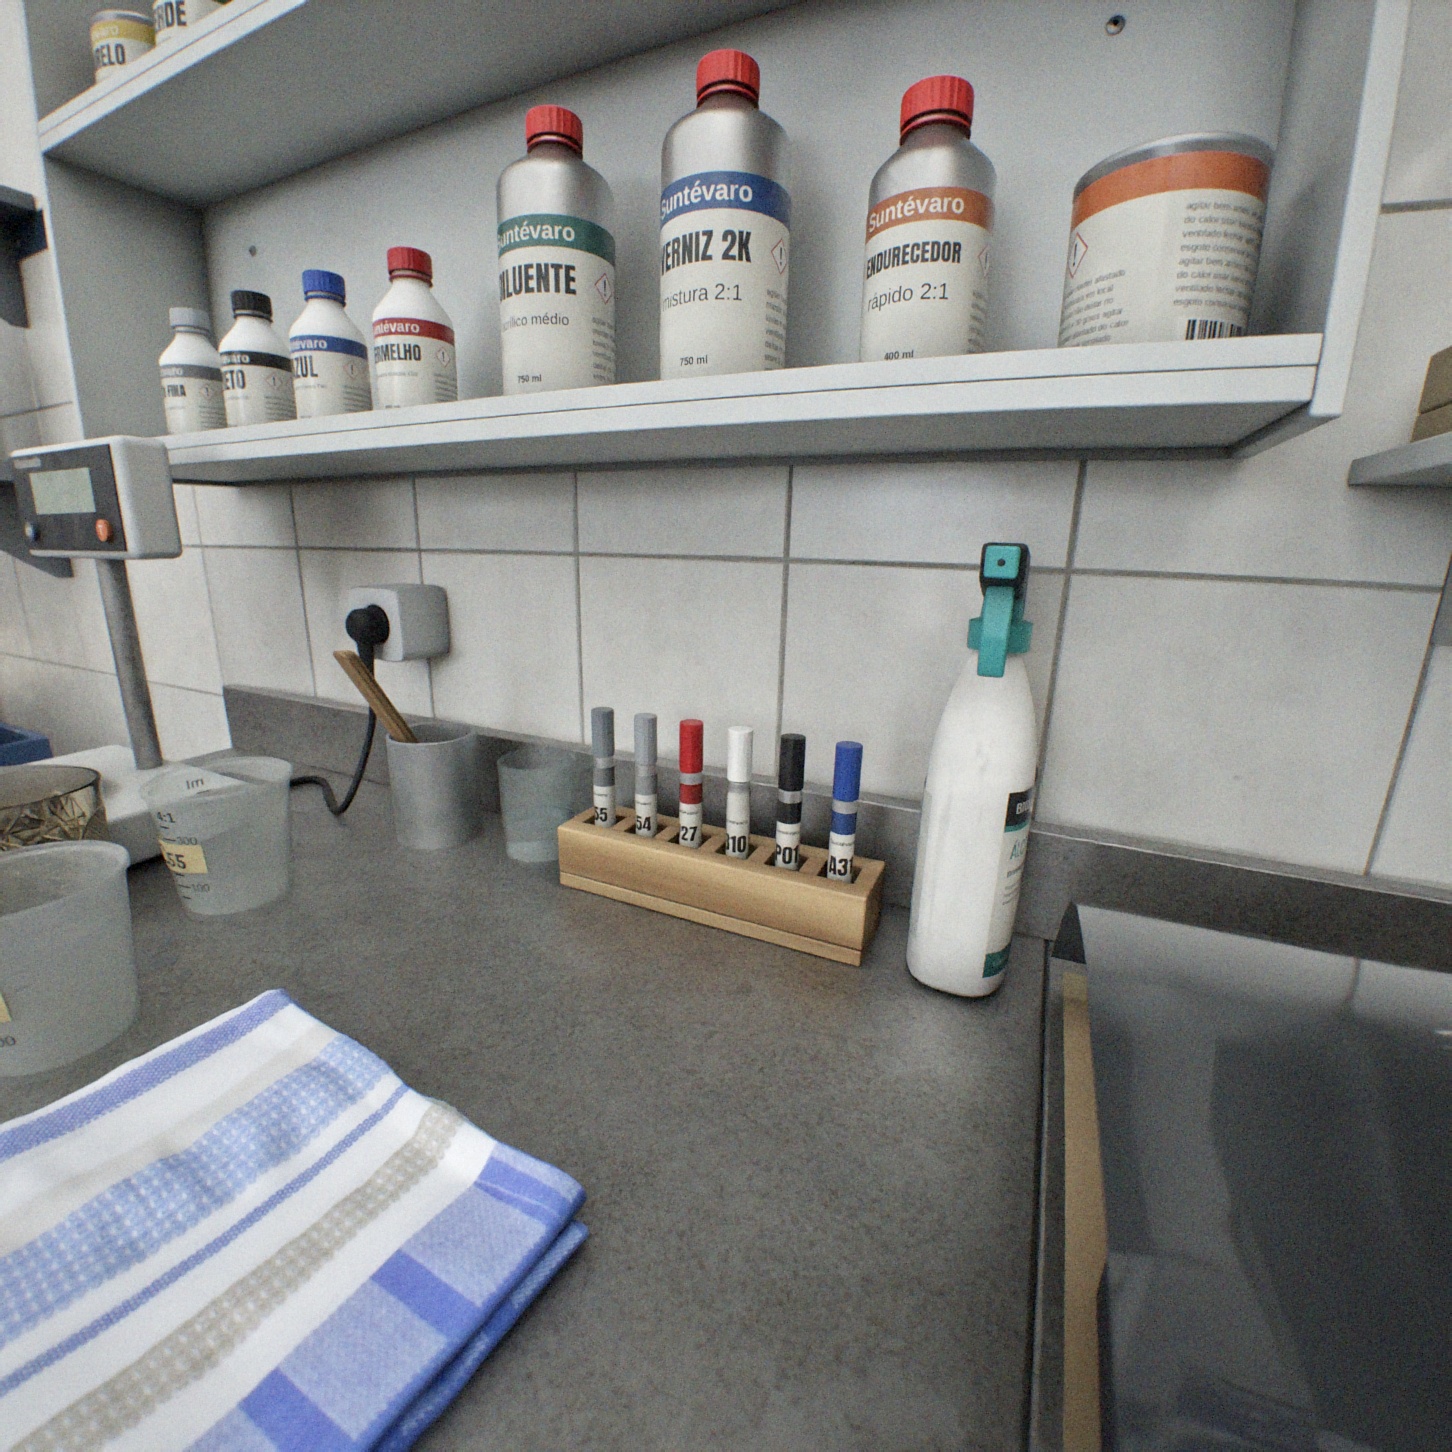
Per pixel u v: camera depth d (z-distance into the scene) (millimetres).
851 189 446
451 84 517
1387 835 405
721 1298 241
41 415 972
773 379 355
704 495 549
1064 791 482
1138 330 300
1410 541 370
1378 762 399
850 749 430
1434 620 373
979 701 389
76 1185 255
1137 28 363
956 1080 346
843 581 516
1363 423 367
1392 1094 192
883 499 490
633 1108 325
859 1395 212
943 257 343
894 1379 216
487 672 694
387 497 699
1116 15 364
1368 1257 143
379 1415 187
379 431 482
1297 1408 115
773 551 535
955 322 353
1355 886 385
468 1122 284
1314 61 295
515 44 473
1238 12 343
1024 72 390
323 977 416
